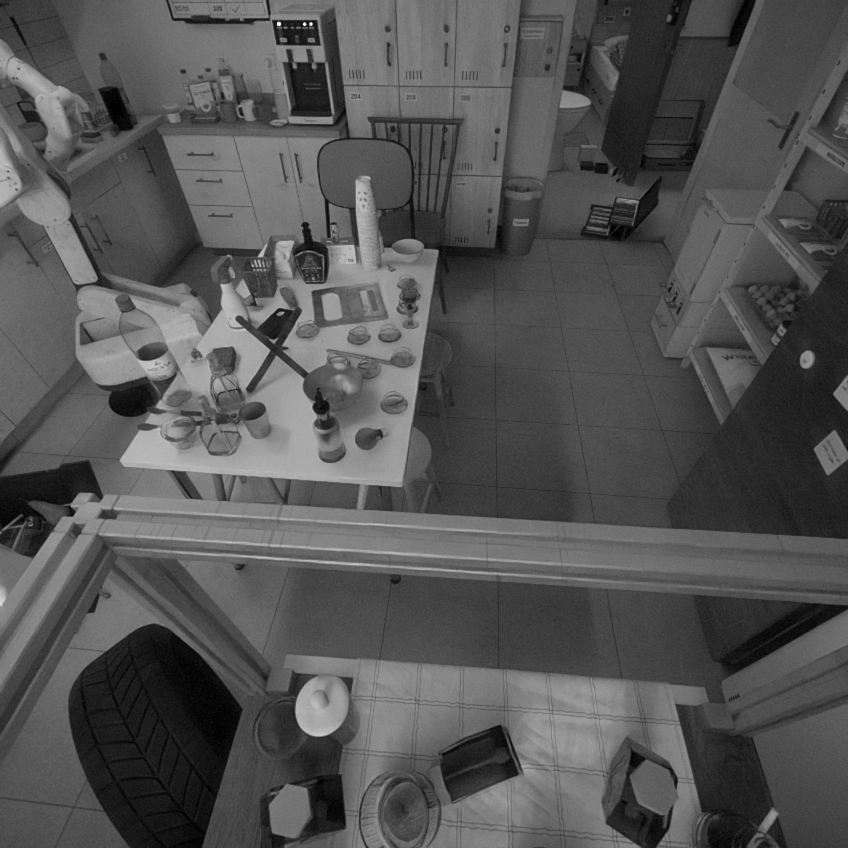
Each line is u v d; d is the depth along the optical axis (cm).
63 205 175.8
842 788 101.3
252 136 276.2
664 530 38.8
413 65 256.4
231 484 185.8
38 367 223.1
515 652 157.8
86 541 38.6
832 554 37.4
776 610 123.1
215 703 143.2
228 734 140.5
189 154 282.9
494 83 258.9
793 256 173.3
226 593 172.5
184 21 282.1
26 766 137.7
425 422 229.9
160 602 50.1
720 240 209.1
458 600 170.0
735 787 72.0
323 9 250.3
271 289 170.1
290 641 160.9
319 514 40.1
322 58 250.6
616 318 287.6
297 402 135.4
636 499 198.6
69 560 37.4
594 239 357.0
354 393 135.4
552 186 428.0
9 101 259.0
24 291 213.6
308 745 76.1
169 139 281.8
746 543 37.9
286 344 153.8
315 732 65.2
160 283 318.0
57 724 144.8
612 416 231.5
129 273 279.2
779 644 135.0
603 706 79.5
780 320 195.6
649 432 224.2
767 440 131.0
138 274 286.9
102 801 86.9
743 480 140.7
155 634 113.0
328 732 65.3
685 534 38.5
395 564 39.6
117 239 268.0
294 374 143.7
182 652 138.7
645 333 277.1
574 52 631.2
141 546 40.9
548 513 194.4
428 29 244.5
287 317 161.5
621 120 438.9
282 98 275.7
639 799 61.8
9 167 145.0
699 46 423.3
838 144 157.5
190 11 277.5
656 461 212.3
